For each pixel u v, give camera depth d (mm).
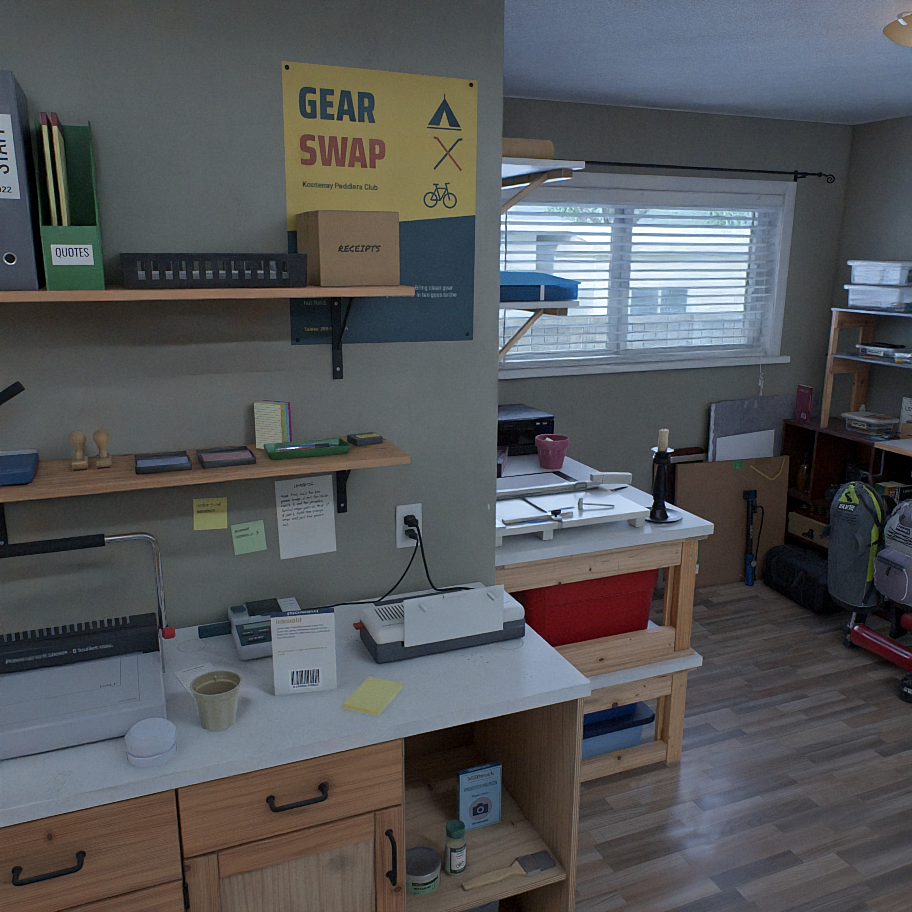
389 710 1599
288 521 2000
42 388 1731
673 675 2836
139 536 1692
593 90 3491
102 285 1487
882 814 2663
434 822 2013
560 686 1691
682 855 2477
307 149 1821
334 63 1803
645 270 4107
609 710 2928
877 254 4282
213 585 1967
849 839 2548
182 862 1477
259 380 1898
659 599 4304
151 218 1736
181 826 1441
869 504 3397
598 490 2856
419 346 2026
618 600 2828
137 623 1723
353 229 1658
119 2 1627
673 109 3926
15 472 1562
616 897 2315
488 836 1966
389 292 1677
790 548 4411
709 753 2983
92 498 1819
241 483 1936
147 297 1508
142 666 1646
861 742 3054
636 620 2885
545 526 2506
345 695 1653
